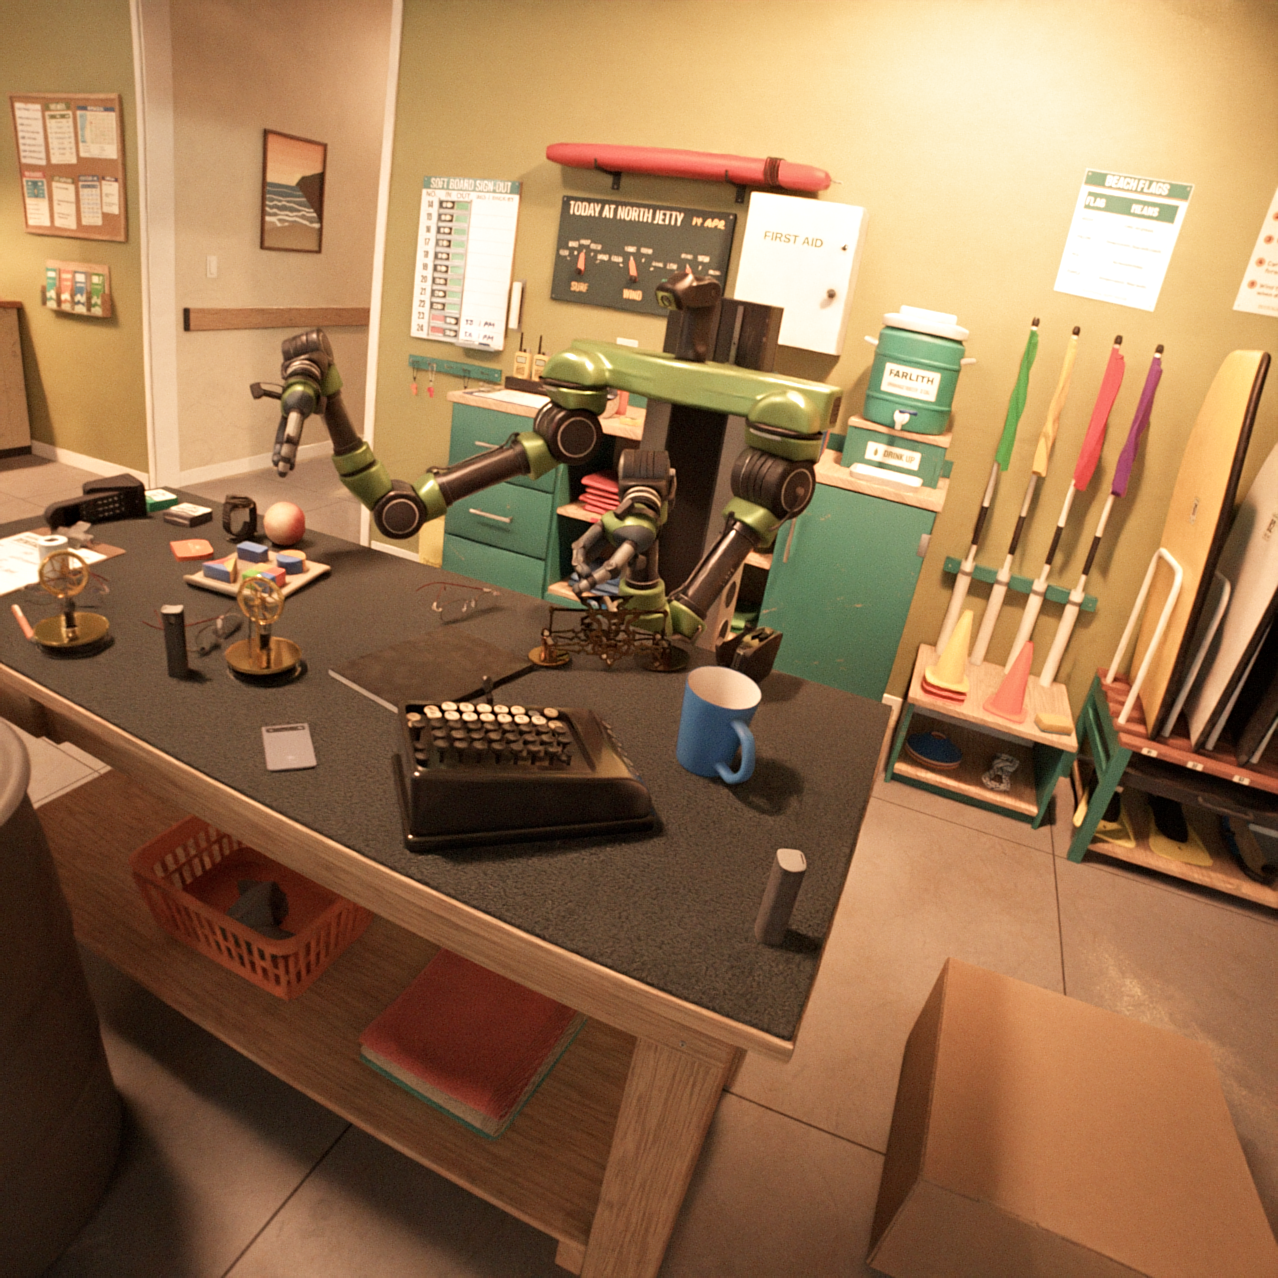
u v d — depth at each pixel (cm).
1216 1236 101.6
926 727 281.4
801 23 233.2
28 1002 86.2
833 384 268.0
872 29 226.2
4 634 102.3
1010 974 181.2
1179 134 205.0
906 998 171.4
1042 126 217.6
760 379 146.8
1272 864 236.4
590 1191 99.0
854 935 188.8
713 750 94.9
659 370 151.8
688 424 167.7
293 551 134.1
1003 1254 104.4
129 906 129.9
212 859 138.4
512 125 280.5
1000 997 140.0
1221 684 201.5
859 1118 141.8
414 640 117.5
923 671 259.5
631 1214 85.9
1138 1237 100.2
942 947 187.8
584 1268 94.1
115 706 91.4
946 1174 106.3
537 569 283.0
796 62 237.8
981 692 250.7
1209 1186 108.1
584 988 75.6
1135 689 215.5
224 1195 112.3
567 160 262.8
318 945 120.9
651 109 260.1
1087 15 204.3
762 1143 135.1
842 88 235.3
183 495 167.6
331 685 104.3
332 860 78.3
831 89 236.7
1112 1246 98.7
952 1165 107.7
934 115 227.9
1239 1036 168.6
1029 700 250.3
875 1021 164.5
